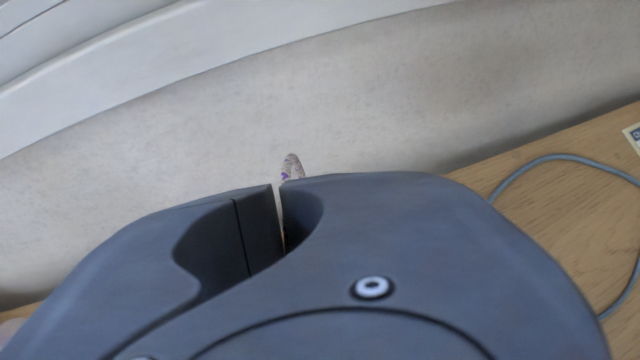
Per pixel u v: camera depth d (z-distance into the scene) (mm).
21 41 175
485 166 359
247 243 92
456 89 308
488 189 347
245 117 273
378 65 268
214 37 205
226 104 259
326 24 218
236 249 88
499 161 359
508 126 371
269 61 242
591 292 280
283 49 237
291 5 202
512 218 329
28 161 240
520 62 300
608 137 352
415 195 65
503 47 282
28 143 216
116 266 56
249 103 264
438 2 222
